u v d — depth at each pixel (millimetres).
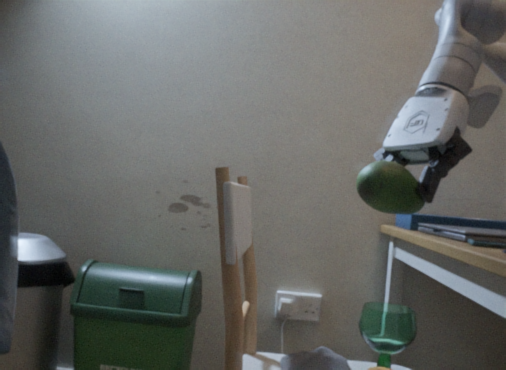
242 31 1747
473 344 1670
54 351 1575
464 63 747
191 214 1749
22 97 1803
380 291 1696
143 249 1760
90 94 1784
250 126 1739
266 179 1732
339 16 1723
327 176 1716
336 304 1706
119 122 1774
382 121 1706
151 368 1478
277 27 1739
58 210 1785
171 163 1758
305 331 1712
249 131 1739
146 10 1775
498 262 728
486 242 949
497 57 1122
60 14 1798
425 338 1682
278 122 1732
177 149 1757
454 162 675
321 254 1713
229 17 1752
